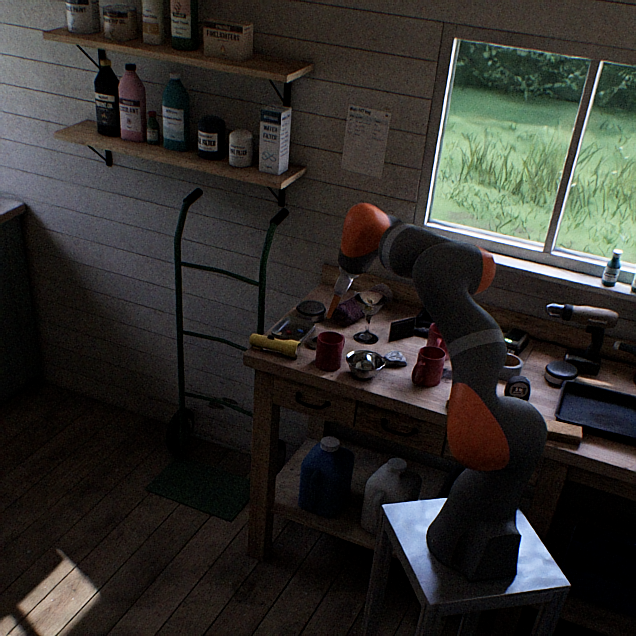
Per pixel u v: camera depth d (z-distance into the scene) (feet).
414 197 9.255
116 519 11.095
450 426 6.570
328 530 9.939
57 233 11.794
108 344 12.505
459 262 6.655
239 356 11.529
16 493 11.398
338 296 8.372
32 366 13.099
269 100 9.396
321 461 9.781
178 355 11.090
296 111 9.327
